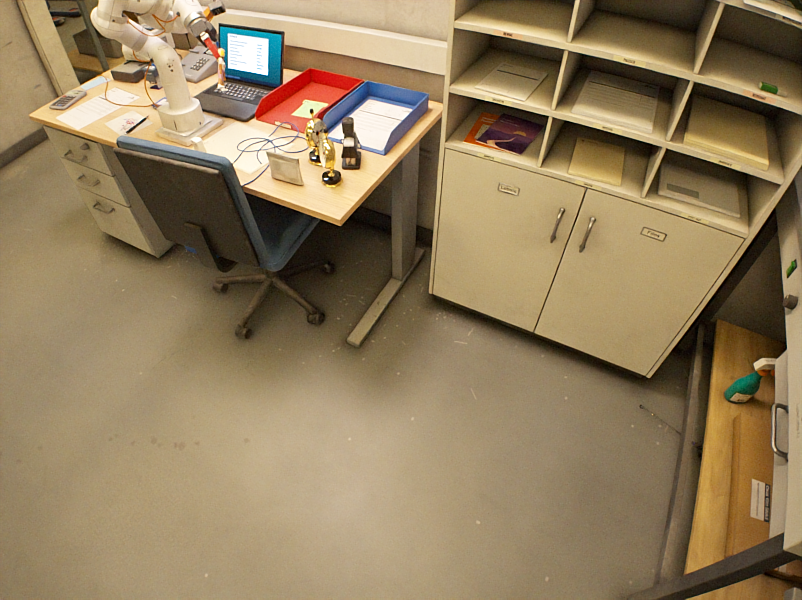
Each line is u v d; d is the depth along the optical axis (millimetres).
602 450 1578
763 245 1361
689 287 1333
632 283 1429
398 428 1647
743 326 1726
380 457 1578
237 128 1601
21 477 1509
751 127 1123
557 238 1453
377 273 2151
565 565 1340
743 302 1657
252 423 1664
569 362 1819
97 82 1936
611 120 1138
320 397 1731
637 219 1273
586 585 1299
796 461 732
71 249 2294
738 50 1076
